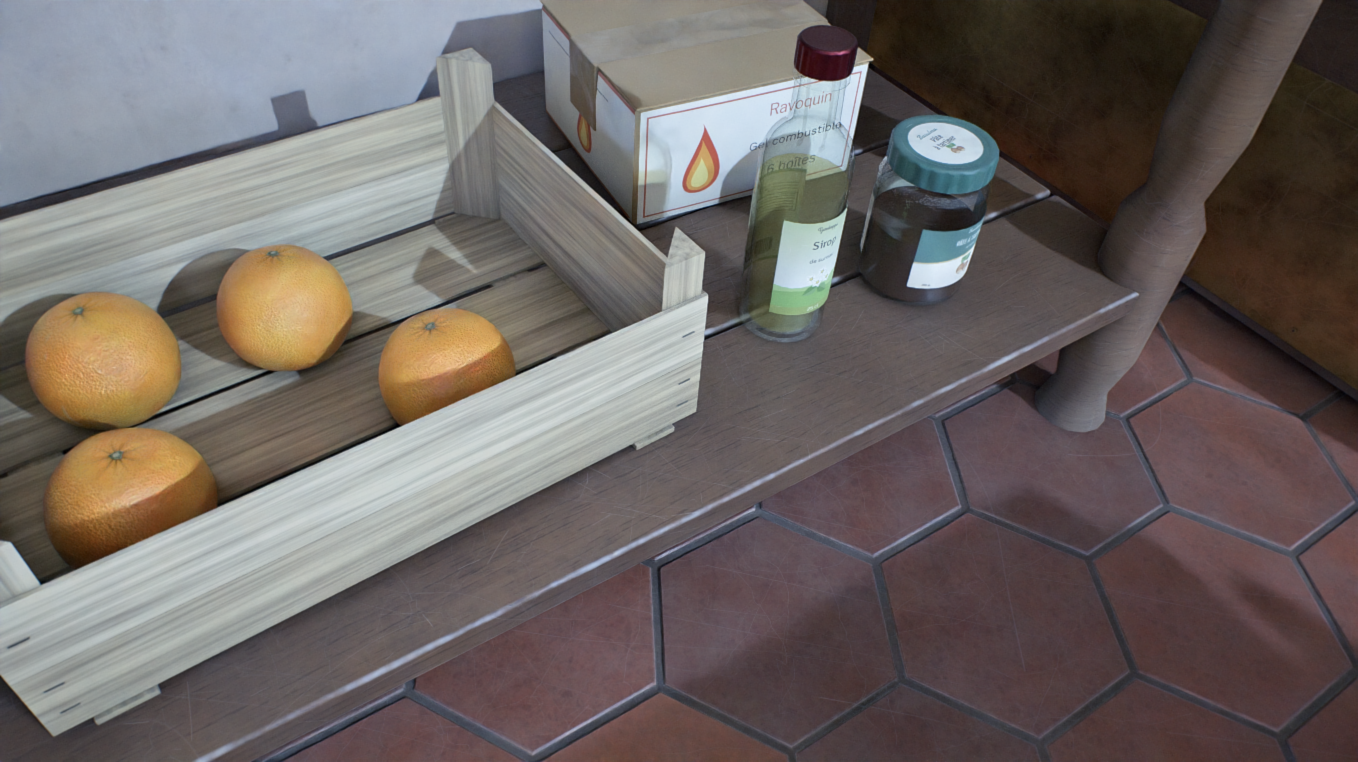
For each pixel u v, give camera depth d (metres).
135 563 0.415
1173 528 0.773
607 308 0.646
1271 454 0.835
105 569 0.407
